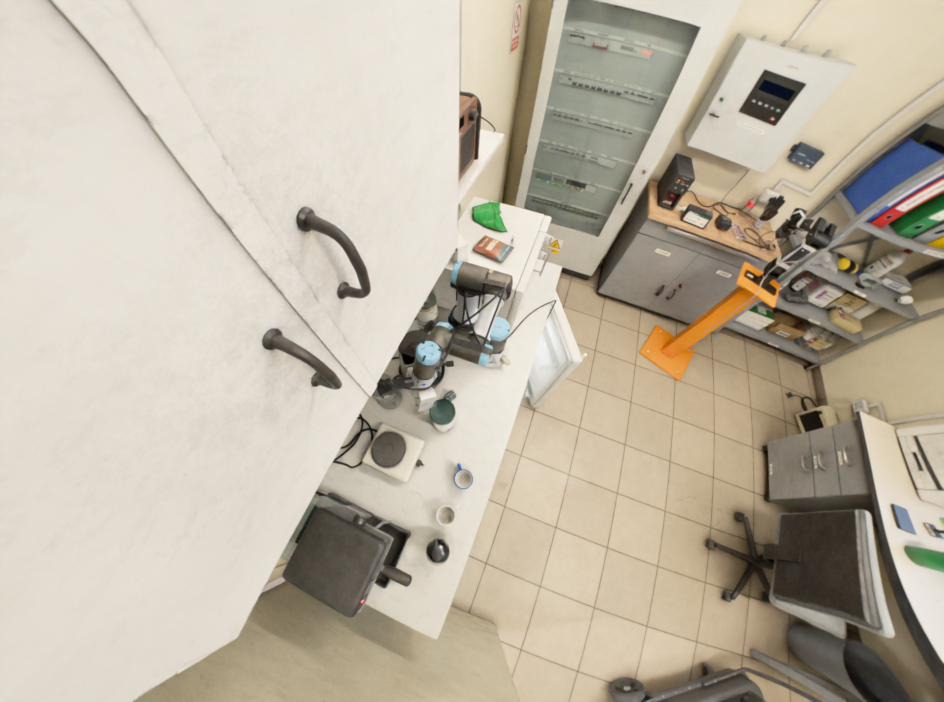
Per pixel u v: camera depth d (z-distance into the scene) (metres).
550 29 1.178
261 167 0.175
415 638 0.977
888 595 1.145
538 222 1.131
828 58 0.905
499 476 1.750
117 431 0.144
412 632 1.013
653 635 1.333
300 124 0.188
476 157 0.844
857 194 1.174
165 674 0.217
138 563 0.174
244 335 0.212
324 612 0.913
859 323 1.620
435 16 0.266
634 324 2.290
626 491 1.698
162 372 0.161
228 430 0.226
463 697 0.729
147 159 0.116
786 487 1.483
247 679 0.511
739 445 1.813
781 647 1.238
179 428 0.183
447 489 0.913
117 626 0.164
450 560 0.817
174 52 0.105
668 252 1.799
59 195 0.091
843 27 0.878
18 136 0.075
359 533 0.610
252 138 0.161
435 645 0.978
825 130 1.136
